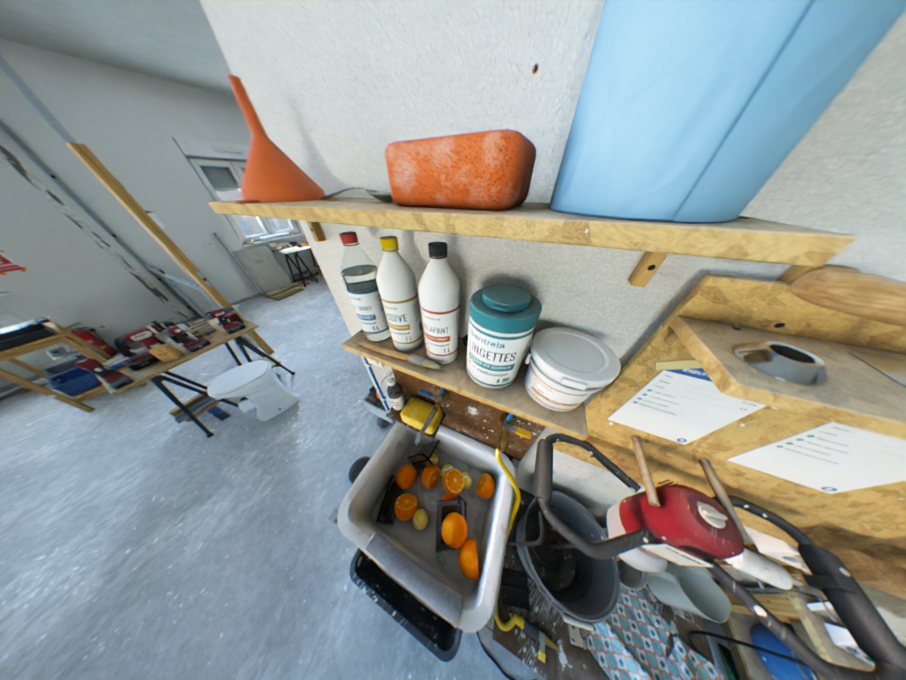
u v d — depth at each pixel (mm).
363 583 777
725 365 199
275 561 1134
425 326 396
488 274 395
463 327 513
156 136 2486
